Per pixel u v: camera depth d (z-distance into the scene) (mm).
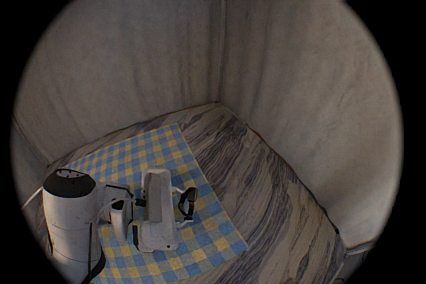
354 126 158
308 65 243
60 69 191
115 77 438
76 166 411
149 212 146
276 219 315
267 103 501
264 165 483
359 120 137
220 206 361
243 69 541
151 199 164
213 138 597
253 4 256
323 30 120
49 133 291
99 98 456
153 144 557
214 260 233
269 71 406
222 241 278
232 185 422
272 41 313
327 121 257
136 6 229
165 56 500
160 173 272
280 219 312
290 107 383
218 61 656
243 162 496
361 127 134
